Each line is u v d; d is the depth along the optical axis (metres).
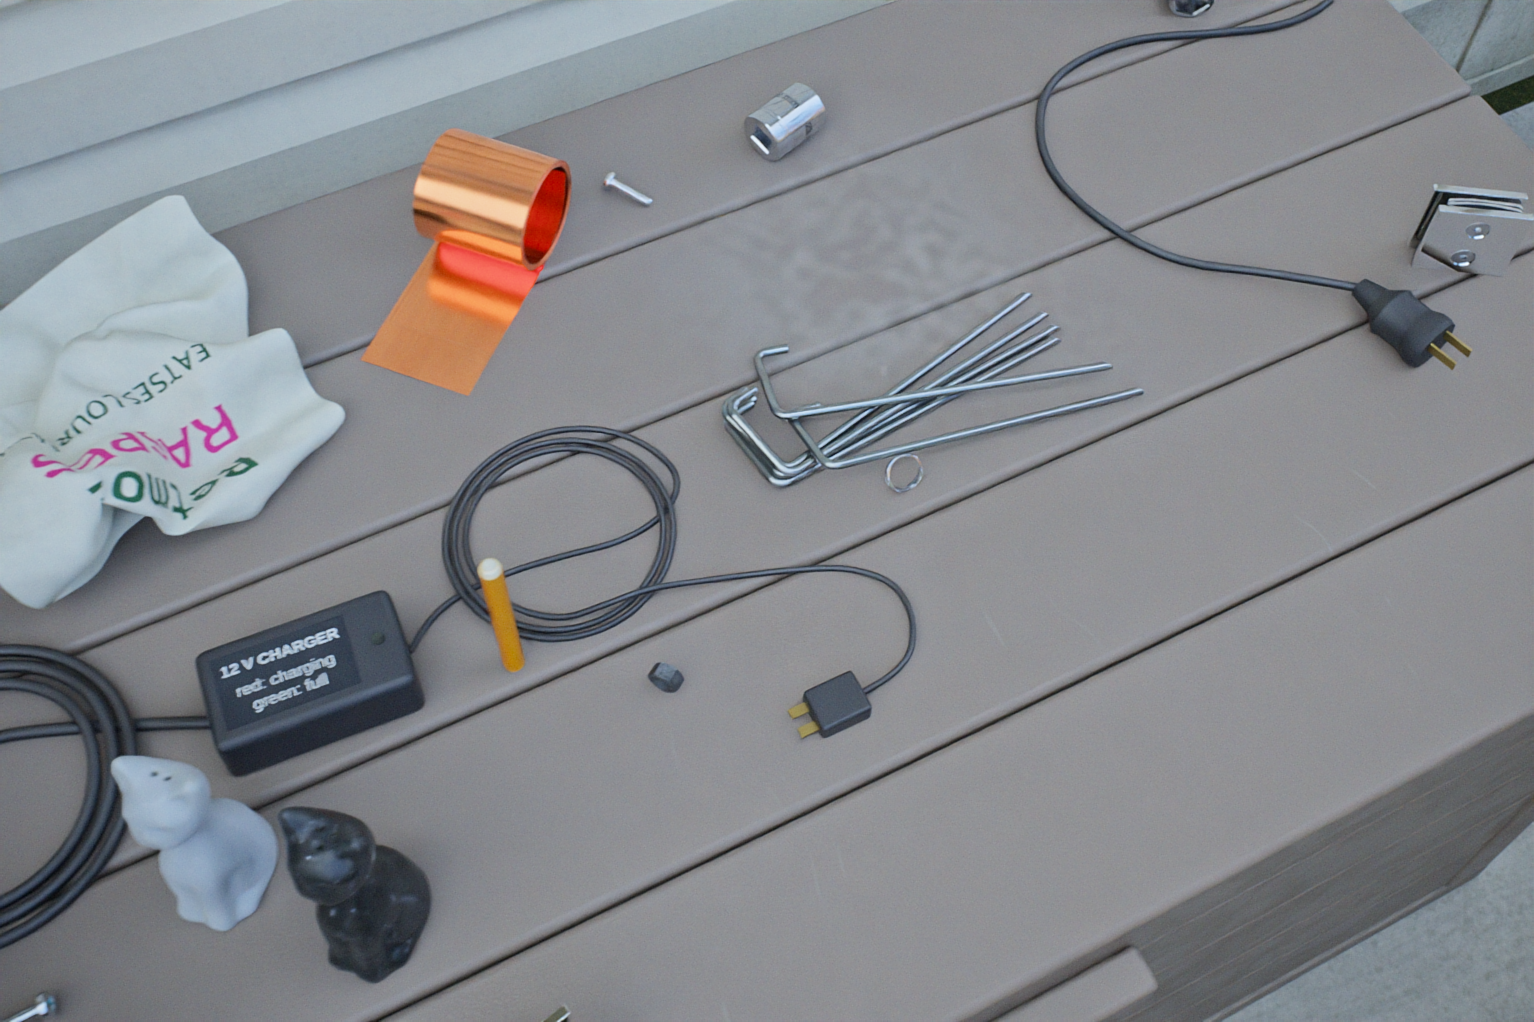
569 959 0.742
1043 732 0.807
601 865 0.766
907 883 0.765
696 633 0.832
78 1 0.943
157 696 0.806
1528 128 1.829
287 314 0.934
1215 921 0.945
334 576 0.844
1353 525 0.877
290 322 0.931
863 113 1.031
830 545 0.862
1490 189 1.010
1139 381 0.924
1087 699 0.818
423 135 1.128
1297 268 0.972
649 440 0.894
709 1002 0.733
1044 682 0.822
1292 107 1.044
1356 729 0.813
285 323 0.931
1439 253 0.962
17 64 0.947
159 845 0.677
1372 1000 1.304
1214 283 0.964
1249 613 0.846
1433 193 0.945
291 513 0.864
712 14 1.168
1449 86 1.057
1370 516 0.880
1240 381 0.927
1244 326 0.947
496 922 0.750
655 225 0.977
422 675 0.815
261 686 0.773
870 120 1.028
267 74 1.029
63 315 0.914
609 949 0.745
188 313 0.900
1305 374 0.930
